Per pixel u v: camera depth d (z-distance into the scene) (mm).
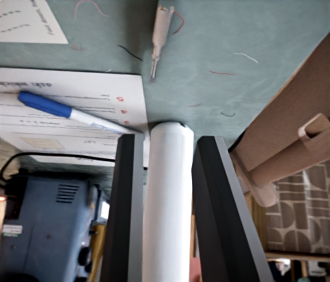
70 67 215
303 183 1982
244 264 61
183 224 264
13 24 174
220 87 227
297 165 464
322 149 401
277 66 196
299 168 463
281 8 149
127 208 71
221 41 176
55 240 517
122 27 171
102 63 207
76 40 185
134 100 256
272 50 181
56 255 508
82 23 170
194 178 101
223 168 85
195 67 204
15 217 542
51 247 512
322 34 164
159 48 174
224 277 63
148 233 262
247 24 161
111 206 73
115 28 172
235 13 154
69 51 197
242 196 77
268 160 524
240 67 200
